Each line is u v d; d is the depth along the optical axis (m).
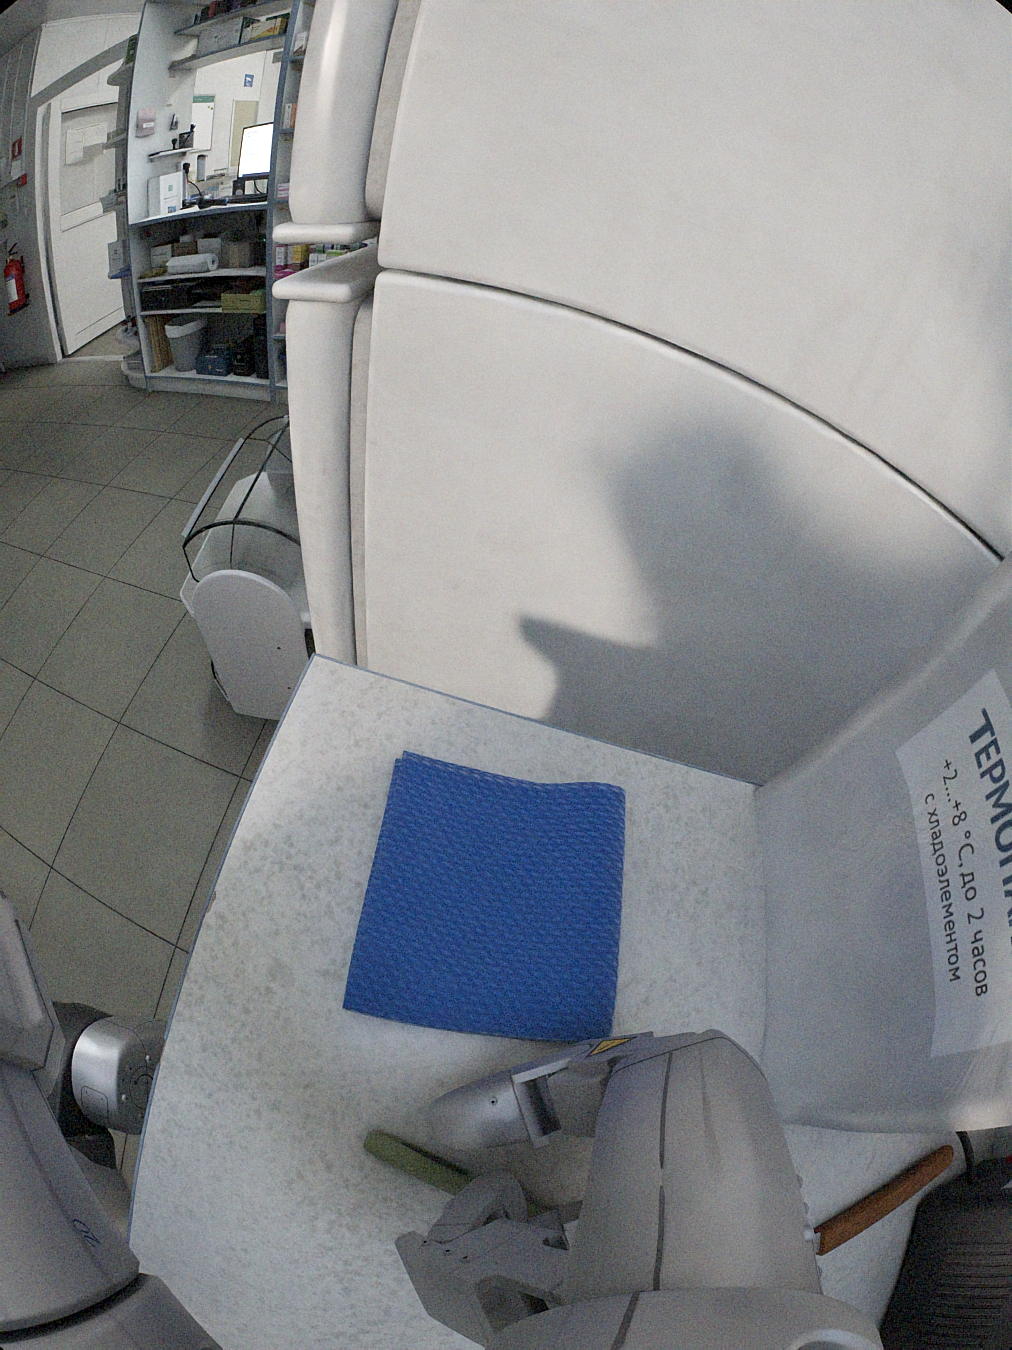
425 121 0.140
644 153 0.140
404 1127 0.139
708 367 0.220
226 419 1.782
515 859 0.204
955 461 0.200
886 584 0.284
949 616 0.283
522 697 0.475
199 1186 0.101
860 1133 0.147
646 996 0.186
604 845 0.204
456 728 0.241
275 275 1.419
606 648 0.401
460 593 0.387
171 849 0.887
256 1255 0.089
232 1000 0.151
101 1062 0.196
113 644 1.108
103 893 0.782
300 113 0.133
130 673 1.078
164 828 0.906
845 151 0.103
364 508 0.353
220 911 0.169
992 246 0.096
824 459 0.236
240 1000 0.152
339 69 0.112
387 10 0.087
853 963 0.153
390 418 0.280
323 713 0.230
